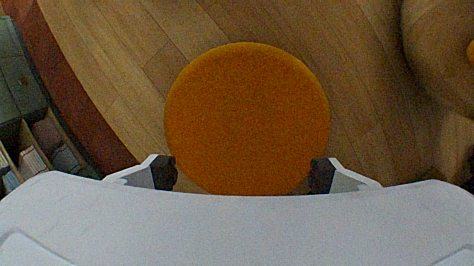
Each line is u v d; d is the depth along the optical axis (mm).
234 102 156
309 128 157
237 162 174
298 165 169
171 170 109
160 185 101
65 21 164
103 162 1283
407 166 184
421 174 185
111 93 191
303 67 144
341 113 174
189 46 168
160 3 155
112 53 176
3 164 613
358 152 185
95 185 61
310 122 155
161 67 177
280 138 163
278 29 156
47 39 989
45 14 161
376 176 193
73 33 170
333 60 159
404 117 165
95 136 1213
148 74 180
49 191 52
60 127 1098
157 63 176
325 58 159
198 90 156
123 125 202
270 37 159
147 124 199
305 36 155
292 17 150
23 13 908
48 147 985
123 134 206
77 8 158
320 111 151
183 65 175
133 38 169
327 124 155
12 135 804
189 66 153
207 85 154
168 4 155
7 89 738
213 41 165
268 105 154
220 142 169
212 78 152
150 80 182
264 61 143
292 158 167
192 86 155
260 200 59
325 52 157
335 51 156
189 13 157
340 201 54
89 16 162
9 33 816
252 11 152
